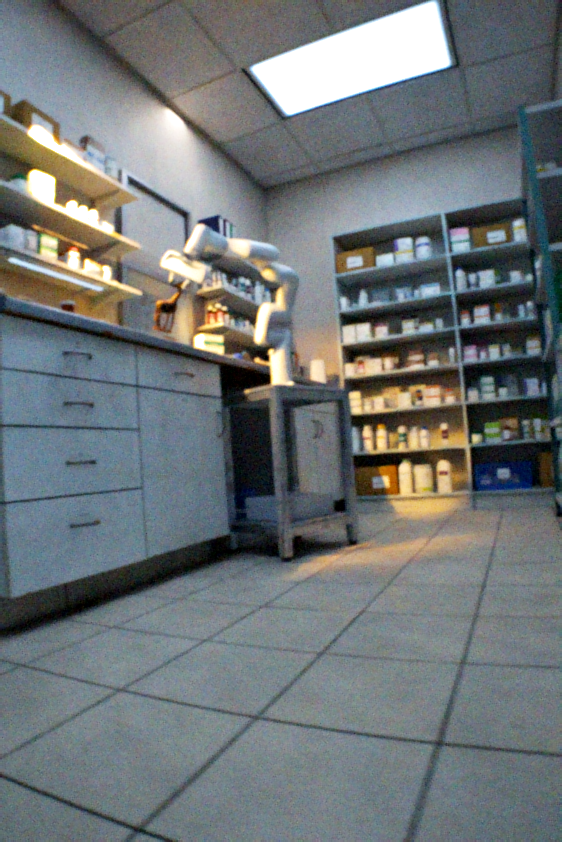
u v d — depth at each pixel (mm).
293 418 2718
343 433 2447
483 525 2646
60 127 2252
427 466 3449
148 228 2841
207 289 3186
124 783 635
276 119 3340
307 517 2310
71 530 1443
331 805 577
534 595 1356
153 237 2880
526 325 3335
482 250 3305
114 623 1368
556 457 2712
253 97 3090
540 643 1020
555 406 2578
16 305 1298
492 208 3340
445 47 2722
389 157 3882
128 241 2380
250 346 3799
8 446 1275
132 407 1736
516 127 3488
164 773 659
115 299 2473
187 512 1969
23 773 654
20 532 1282
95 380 1596
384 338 3553
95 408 1577
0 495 1261
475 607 1312
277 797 599
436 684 889
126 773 659
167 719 818
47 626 1344
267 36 2577
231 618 1383
